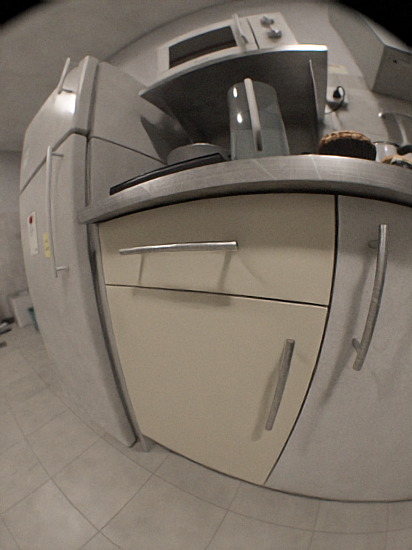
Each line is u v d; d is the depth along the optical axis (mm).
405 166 109
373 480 209
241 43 177
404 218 125
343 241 180
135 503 437
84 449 627
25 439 596
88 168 374
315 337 232
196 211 264
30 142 412
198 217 266
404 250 137
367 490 219
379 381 191
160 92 356
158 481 527
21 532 198
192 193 233
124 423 599
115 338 467
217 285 286
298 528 295
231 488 489
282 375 228
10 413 719
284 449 313
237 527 348
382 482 195
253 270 251
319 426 261
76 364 586
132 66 617
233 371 318
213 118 518
